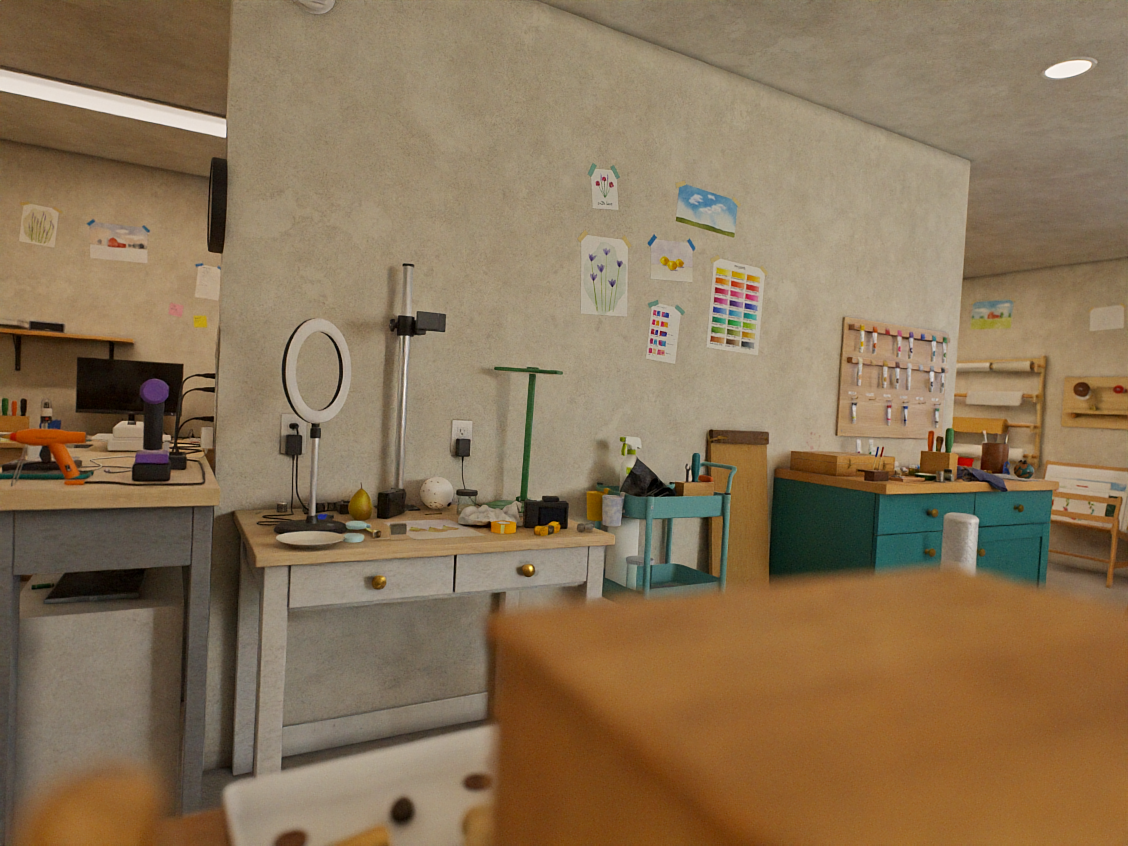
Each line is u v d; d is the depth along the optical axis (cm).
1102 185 387.0
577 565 189.6
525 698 21.8
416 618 228.3
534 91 239.2
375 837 52.2
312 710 213.6
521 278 240.4
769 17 240.5
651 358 268.9
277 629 152.7
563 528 197.2
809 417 313.2
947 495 279.3
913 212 341.4
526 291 241.6
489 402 237.0
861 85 285.9
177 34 273.9
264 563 148.9
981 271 619.0
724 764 14.2
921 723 16.6
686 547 282.3
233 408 198.6
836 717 16.7
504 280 237.4
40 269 419.7
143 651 153.1
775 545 302.2
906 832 12.2
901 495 265.0
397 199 218.3
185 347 459.1
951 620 25.5
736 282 288.0
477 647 239.5
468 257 230.7
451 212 227.0
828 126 309.6
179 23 265.4
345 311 212.3
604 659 19.7
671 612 24.6
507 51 233.7
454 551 169.9
